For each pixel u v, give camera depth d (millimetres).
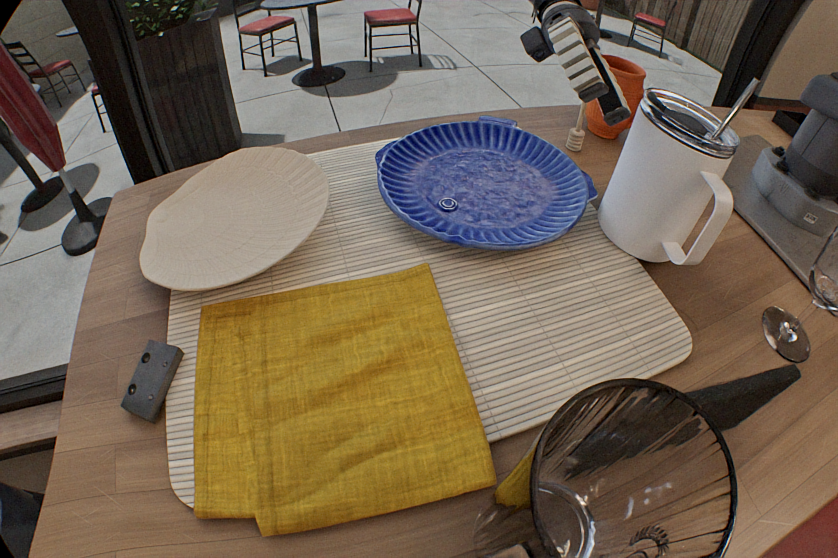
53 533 195
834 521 422
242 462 246
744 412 233
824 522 421
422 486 242
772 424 262
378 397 281
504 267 367
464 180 432
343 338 311
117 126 534
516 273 363
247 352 301
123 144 563
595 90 269
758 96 927
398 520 234
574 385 292
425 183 427
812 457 240
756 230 423
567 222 372
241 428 261
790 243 401
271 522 218
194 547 206
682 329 324
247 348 303
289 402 275
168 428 257
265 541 218
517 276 360
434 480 244
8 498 679
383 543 224
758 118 696
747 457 247
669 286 362
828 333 322
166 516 217
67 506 207
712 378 296
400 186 416
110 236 397
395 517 235
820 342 315
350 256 372
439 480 244
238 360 296
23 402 913
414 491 239
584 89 275
